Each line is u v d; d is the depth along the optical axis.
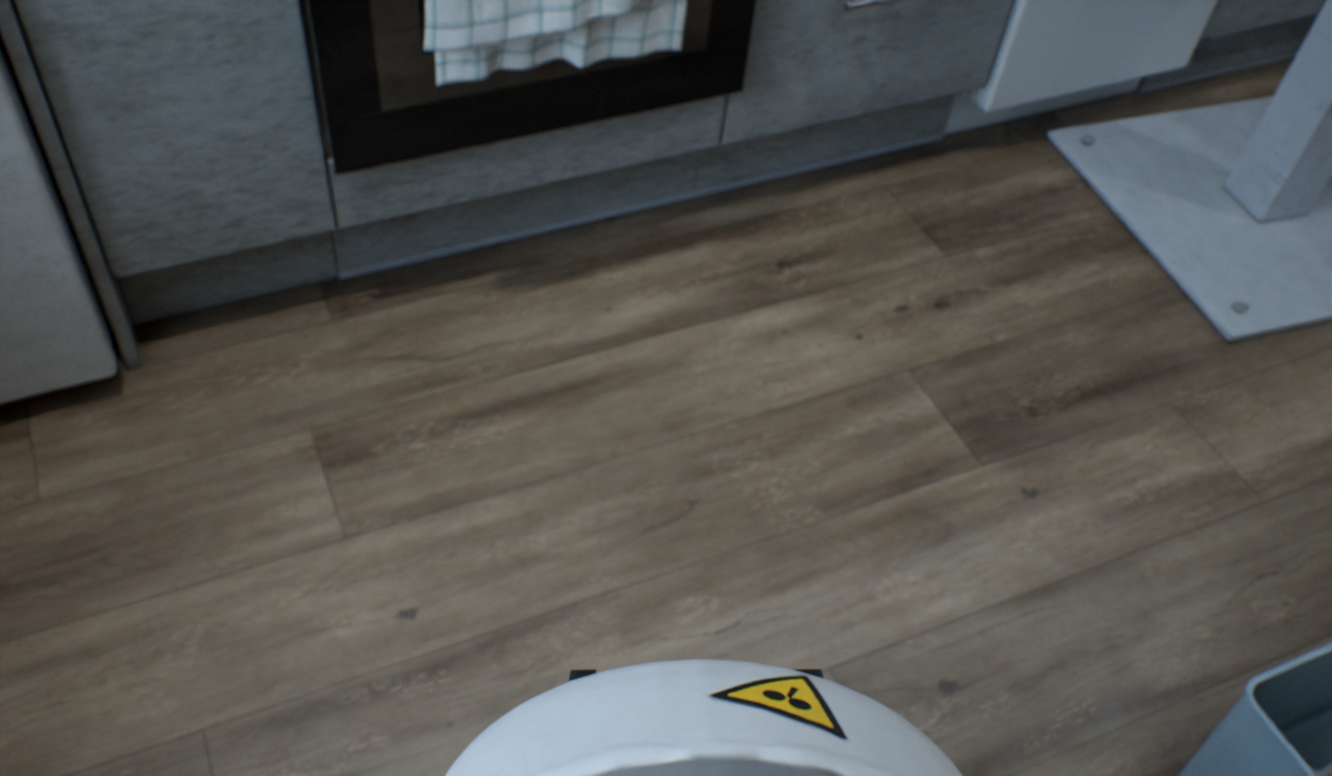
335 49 1.403
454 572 1.466
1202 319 1.855
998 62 1.950
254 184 1.544
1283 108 1.912
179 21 1.348
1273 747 1.154
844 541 1.531
